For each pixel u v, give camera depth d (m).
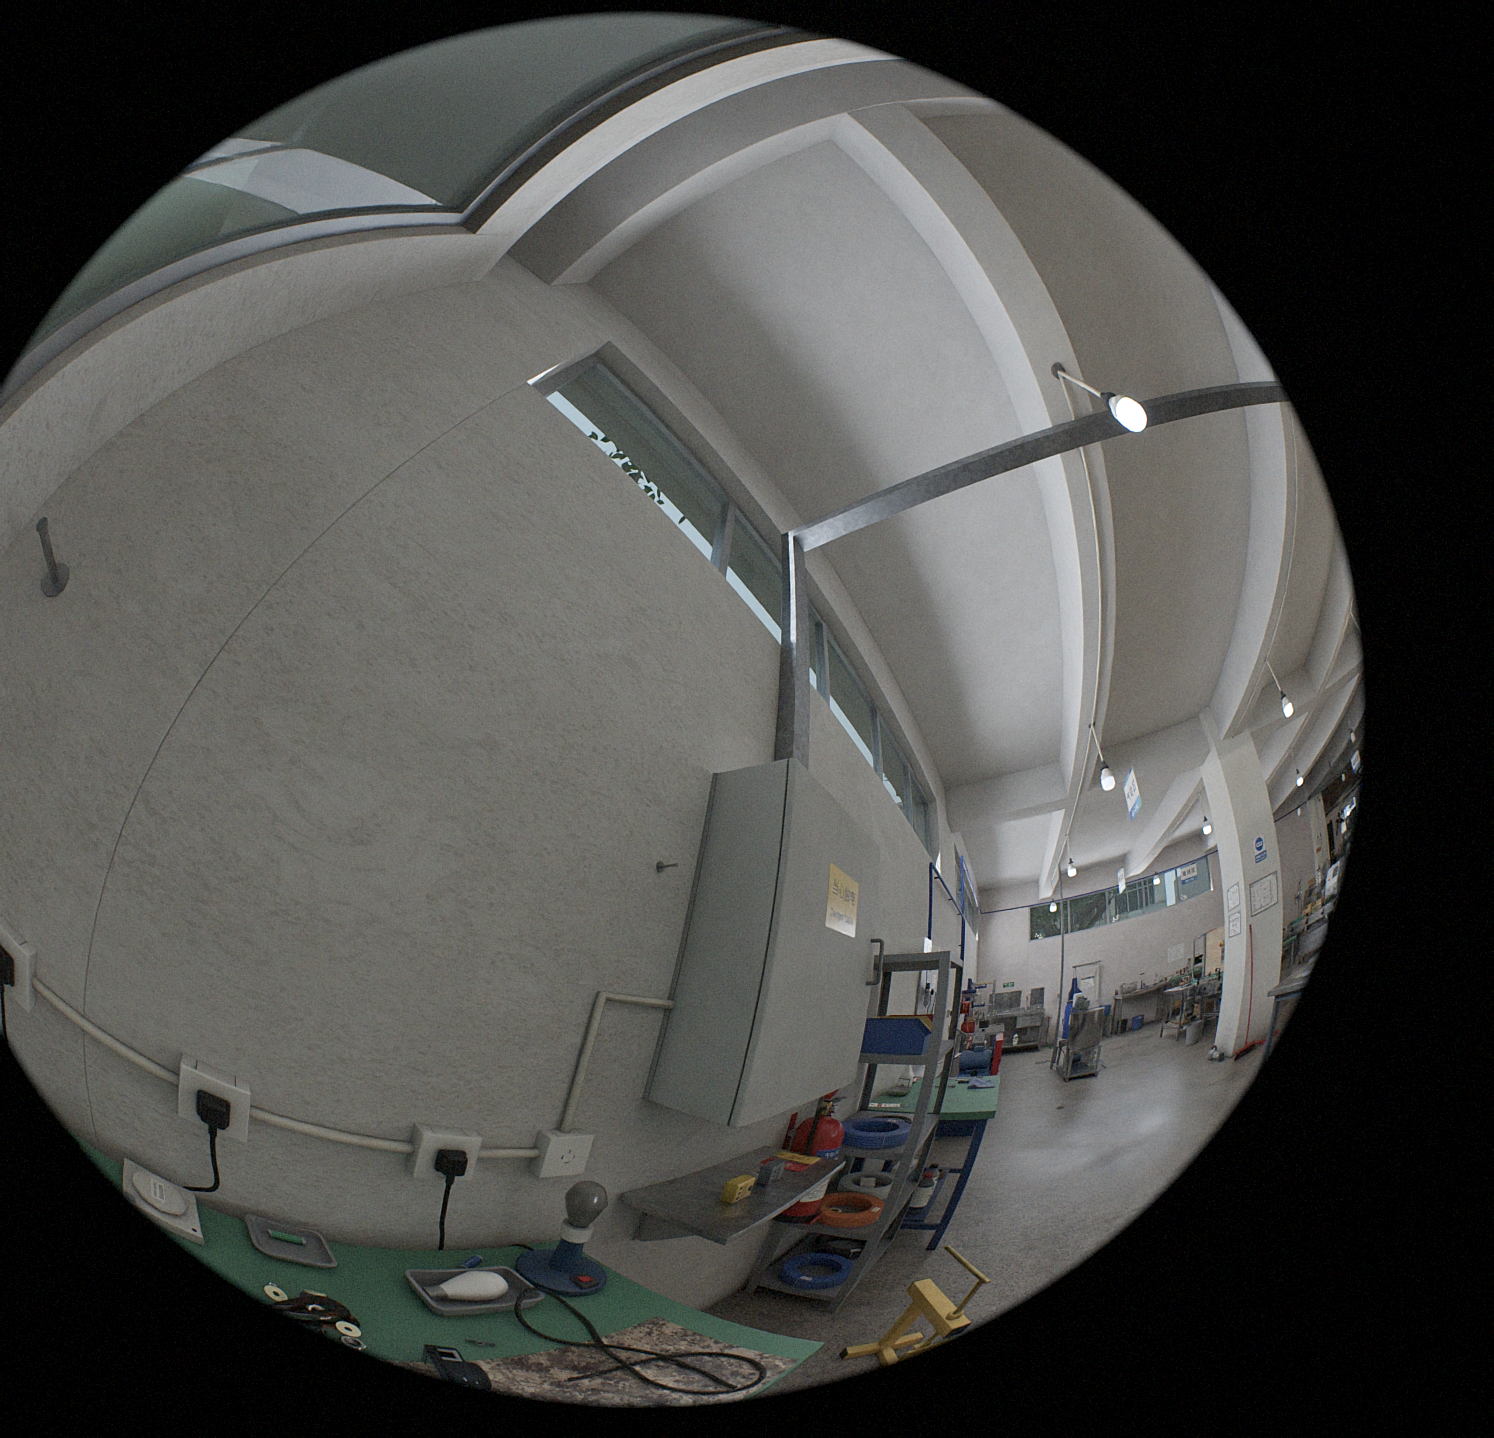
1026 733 3.067
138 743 0.260
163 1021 0.177
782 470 1.990
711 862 0.829
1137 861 4.060
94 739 0.213
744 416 1.794
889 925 1.727
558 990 0.560
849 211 0.775
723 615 1.194
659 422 1.486
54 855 0.135
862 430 1.679
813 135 0.407
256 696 0.383
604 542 0.903
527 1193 0.367
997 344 0.964
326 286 0.379
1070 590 1.675
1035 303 0.604
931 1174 0.795
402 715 0.518
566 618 0.770
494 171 0.371
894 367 1.358
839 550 2.295
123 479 0.231
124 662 0.254
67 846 0.155
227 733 0.348
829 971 0.759
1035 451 1.040
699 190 0.783
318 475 0.473
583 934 0.622
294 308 0.365
